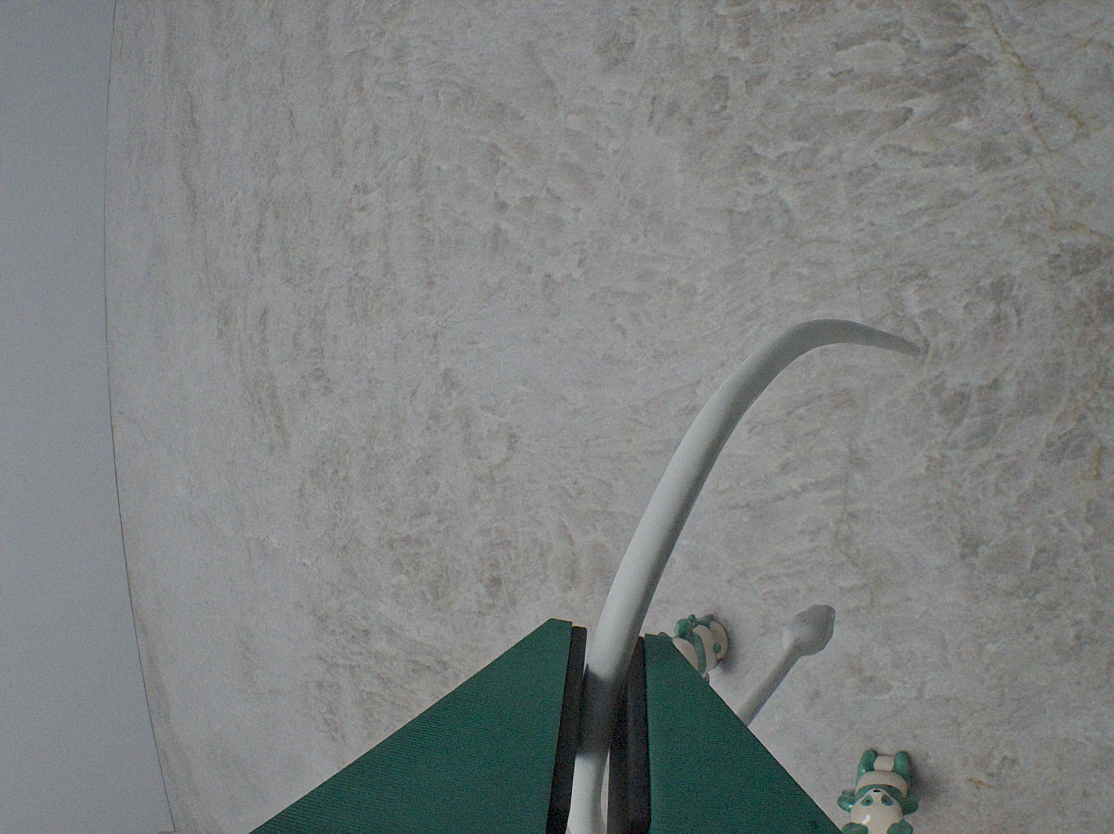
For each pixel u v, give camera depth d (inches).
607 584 20.13
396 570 24.31
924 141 15.10
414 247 22.96
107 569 33.92
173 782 34.68
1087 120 13.18
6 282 29.81
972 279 14.84
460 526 22.71
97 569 33.46
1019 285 14.33
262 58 26.69
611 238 19.36
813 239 16.62
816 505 17.03
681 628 17.47
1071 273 13.72
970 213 14.74
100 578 33.56
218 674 30.88
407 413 23.54
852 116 15.88
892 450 16.03
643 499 19.39
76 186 32.71
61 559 31.86
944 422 15.39
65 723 31.10
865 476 16.38
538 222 20.51
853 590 16.66
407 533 23.91
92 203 33.52
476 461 22.20
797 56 16.39
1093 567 13.81
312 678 27.21
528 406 21.09
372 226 23.87
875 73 15.49
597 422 19.96
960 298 15.01
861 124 15.79
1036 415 14.33
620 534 19.82
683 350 18.53
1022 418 14.49
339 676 26.34
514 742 2.64
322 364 25.54
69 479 32.48
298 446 26.53
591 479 20.17
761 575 17.84
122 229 33.09
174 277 30.54
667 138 18.32
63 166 32.04
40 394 31.33
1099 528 13.72
